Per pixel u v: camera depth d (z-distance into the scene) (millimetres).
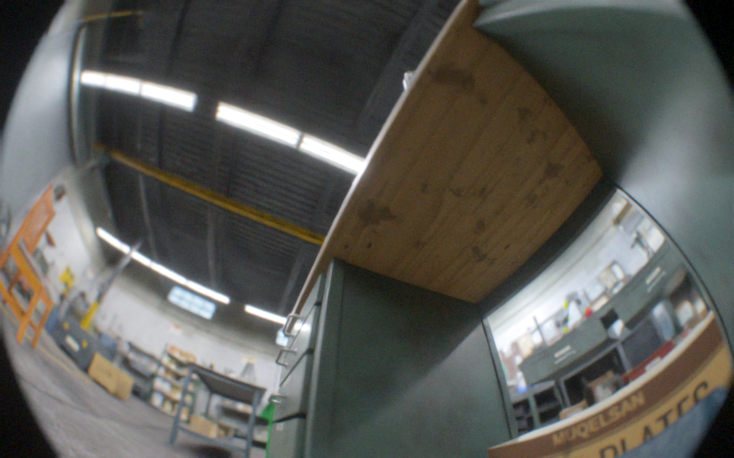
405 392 429
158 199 3830
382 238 587
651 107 97
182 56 2276
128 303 4101
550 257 567
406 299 642
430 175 478
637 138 168
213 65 2535
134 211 4192
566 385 2267
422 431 370
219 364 4828
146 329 4084
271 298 6230
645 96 95
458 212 538
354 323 507
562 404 1328
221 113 2308
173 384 3484
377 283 634
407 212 538
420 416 396
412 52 2656
